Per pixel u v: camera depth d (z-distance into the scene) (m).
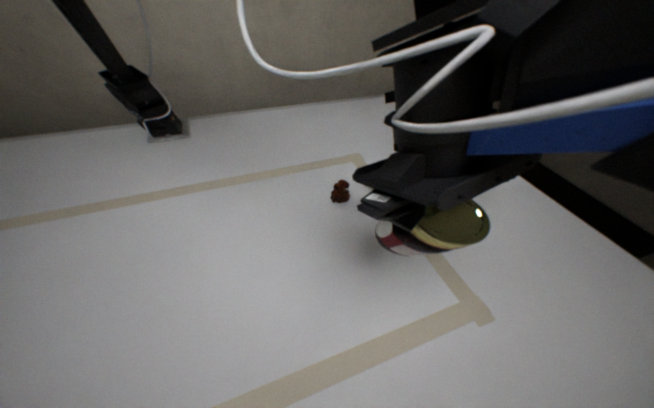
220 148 0.601
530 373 0.306
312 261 0.400
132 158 0.560
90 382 0.281
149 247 0.405
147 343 0.310
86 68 0.672
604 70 0.071
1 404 0.265
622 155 0.063
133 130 0.638
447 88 0.105
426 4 0.118
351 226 0.453
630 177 0.064
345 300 0.359
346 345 0.319
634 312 0.366
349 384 0.291
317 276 0.383
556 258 0.425
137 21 0.604
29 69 0.636
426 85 0.087
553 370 0.310
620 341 0.337
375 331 0.332
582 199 1.420
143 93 0.480
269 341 0.318
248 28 0.693
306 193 0.507
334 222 0.458
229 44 0.720
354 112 0.760
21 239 0.404
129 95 0.464
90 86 0.722
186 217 0.451
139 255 0.394
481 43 0.074
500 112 0.098
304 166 0.567
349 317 0.343
